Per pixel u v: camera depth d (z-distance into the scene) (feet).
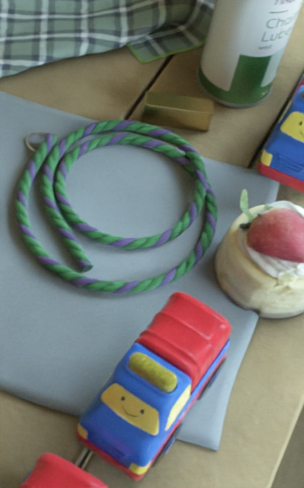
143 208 2.041
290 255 1.779
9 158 2.069
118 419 1.525
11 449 1.656
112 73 2.305
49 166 2.042
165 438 1.544
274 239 1.777
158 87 2.298
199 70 2.312
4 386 1.720
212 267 1.964
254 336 1.880
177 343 1.541
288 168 2.021
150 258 1.958
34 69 2.271
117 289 1.870
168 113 2.174
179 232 1.987
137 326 1.847
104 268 1.924
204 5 2.382
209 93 2.293
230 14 2.073
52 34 2.305
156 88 2.295
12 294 1.851
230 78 2.213
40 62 2.244
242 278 1.845
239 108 2.294
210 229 1.994
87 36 2.304
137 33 2.335
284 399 1.800
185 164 2.109
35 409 1.709
